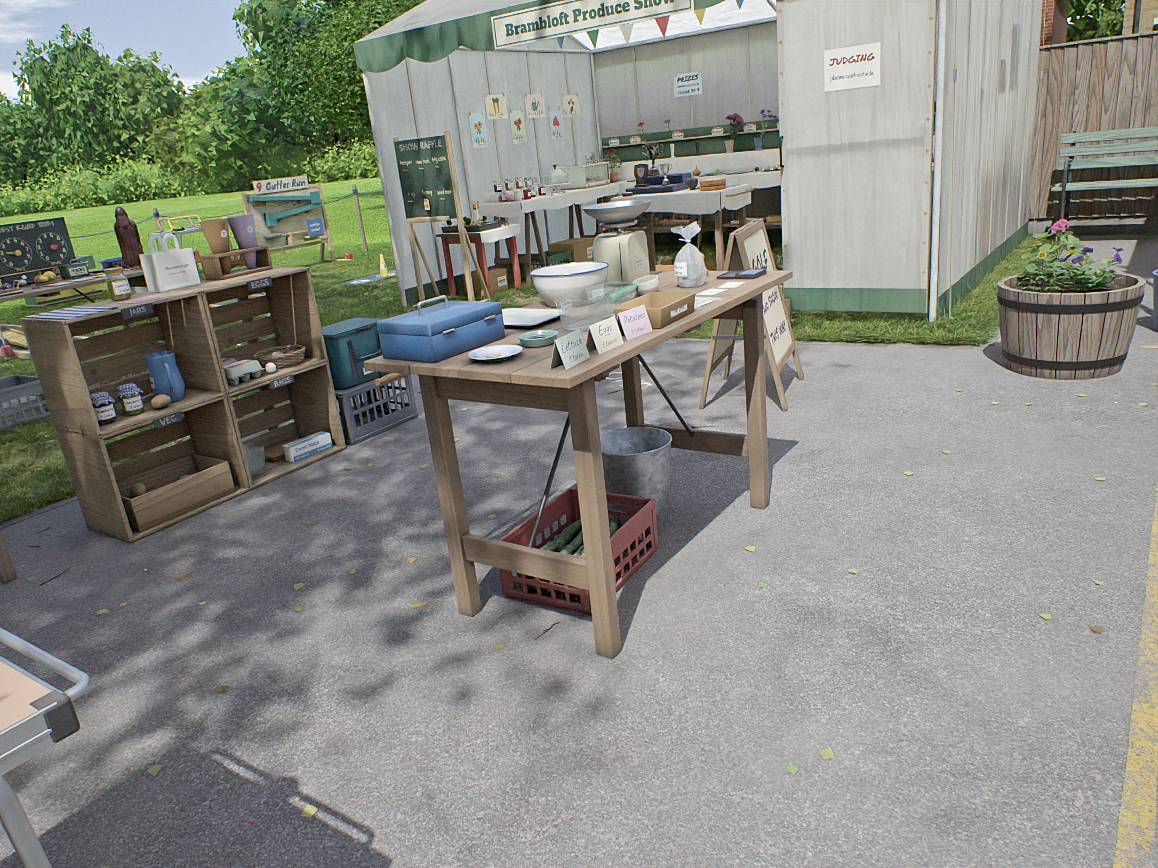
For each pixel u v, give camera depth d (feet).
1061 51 22.268
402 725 6.170
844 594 7.223
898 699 5.869
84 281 15.918
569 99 28.485
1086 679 5.857
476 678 6.627
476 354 6.235
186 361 10.857
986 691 5.850
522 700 6.303
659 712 6.008
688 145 27.975
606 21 17.068
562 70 28.034
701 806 5.132
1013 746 5.328
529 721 6.064
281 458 12.015
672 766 5.482
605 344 6.068
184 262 10.697
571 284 7.637
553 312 7.368
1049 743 5.319
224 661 7.241
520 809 5.264
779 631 6.803
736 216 28.207
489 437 12.175
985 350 13.726
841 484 9.366
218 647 7.469
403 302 23.234
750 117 26.828
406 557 8.777
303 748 6.039
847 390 12.503
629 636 6.961
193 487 10.509
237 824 5.392
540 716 6.104
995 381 12.184
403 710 6.337
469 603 7.456
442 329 6.286
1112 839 4.591
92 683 7.127
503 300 23.052
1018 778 5.074
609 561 6.466
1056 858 4.515
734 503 9.189
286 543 9.422
